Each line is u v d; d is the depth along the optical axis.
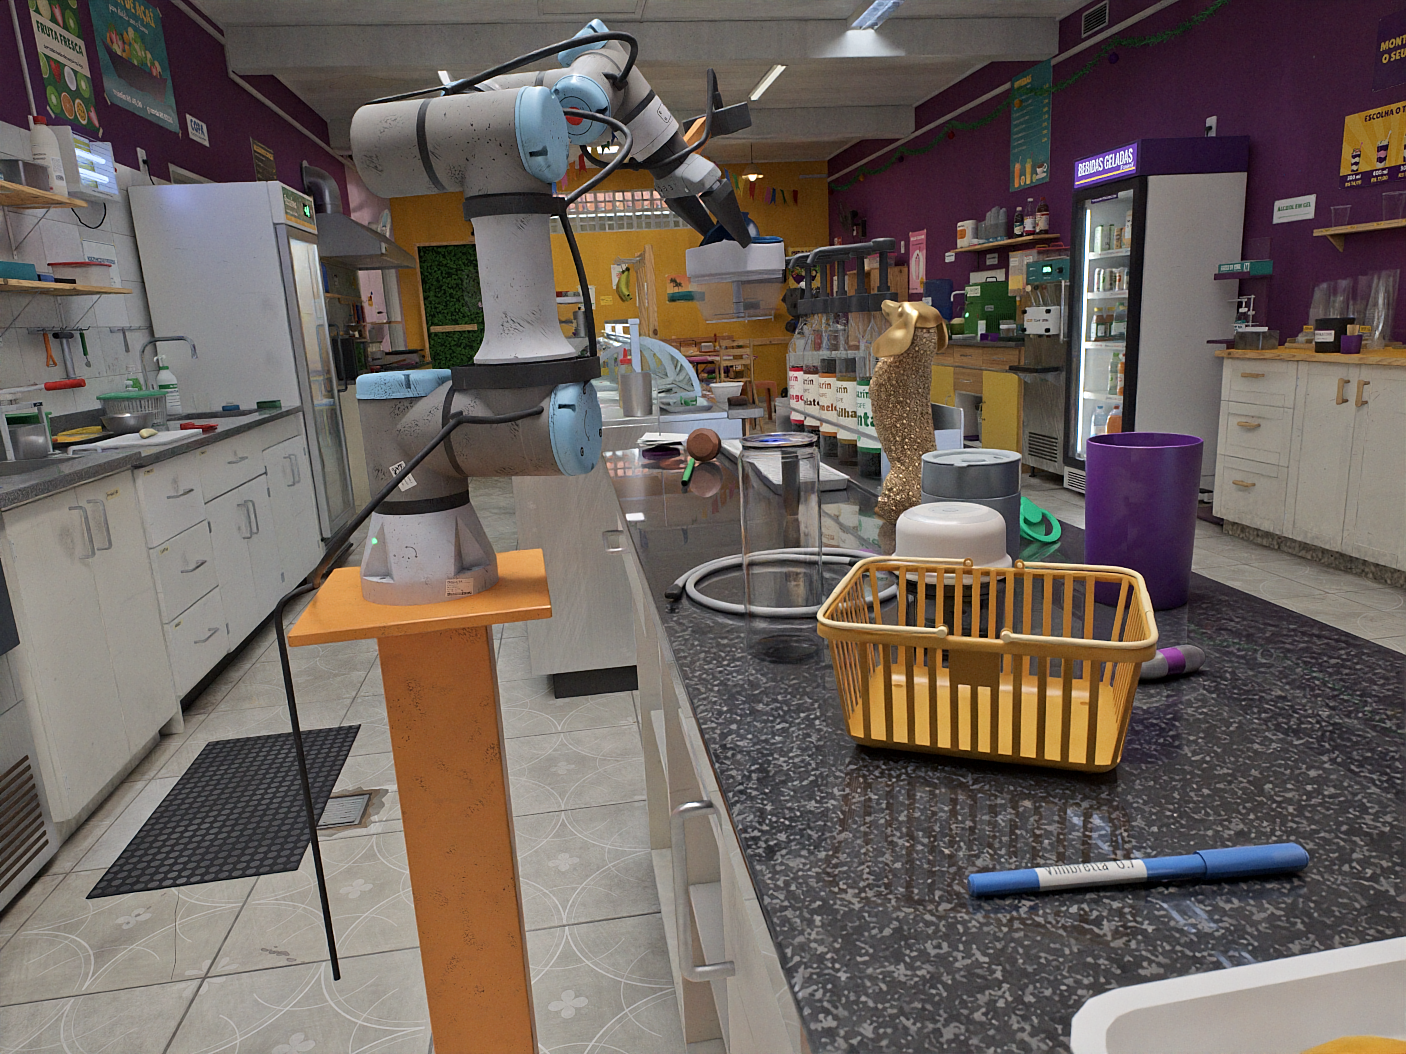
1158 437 0.762
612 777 2.479
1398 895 0.375
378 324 9.510
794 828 0.448
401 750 0.877
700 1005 1.407
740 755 0.525
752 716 0.575
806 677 0.631
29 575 2.141
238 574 3.459
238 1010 1.694
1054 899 0.385
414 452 0.824
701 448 1.560
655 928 1.856
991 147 7.615
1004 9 6.252
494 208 0.756
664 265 11.991
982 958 0.353
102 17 4.122
